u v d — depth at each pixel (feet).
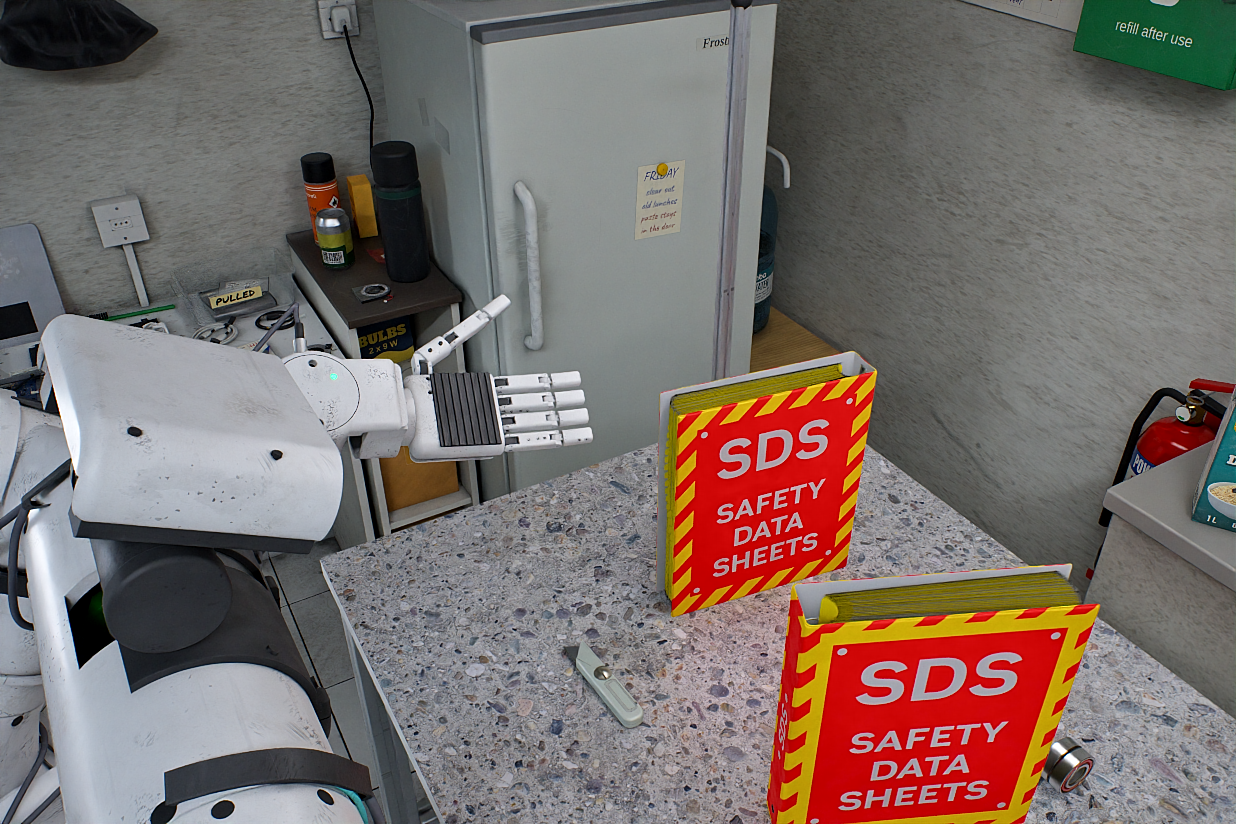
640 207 6.065
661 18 5.526
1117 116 5.737
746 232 6.583
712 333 6.868
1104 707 3.810
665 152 5.966
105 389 1.229
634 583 4.388
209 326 6.620
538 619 4.211
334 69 6.810
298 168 7.009
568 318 6.198
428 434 2.947
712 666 3.991
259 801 1.193
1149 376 6.023
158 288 6.927
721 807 3.463
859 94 7.513
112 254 6.672
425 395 2.995
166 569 1.269
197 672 1.353
